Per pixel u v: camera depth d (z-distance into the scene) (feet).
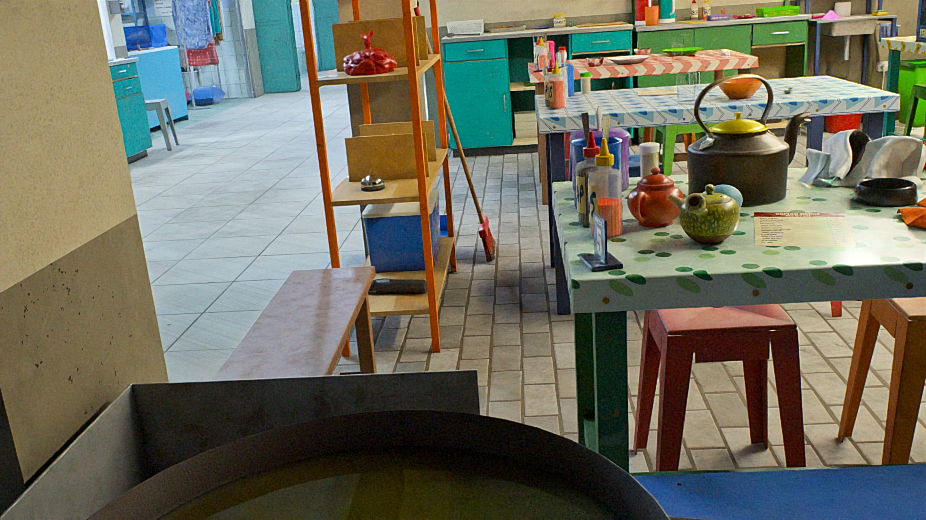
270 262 13.634
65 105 2.717
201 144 26.815
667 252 4.533
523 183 17.929
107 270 2.933
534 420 7.974
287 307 7.124
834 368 8.571
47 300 2.559
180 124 32.284
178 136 29.040
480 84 20.637
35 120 2.545
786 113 9.510
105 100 2.981
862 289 4.146
